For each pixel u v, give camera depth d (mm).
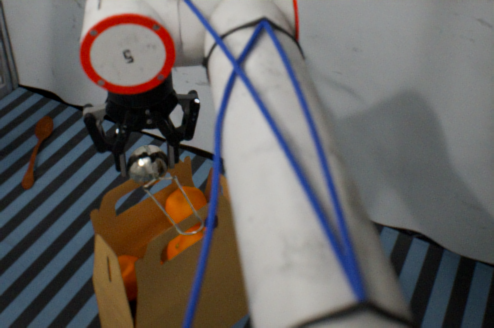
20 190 1177
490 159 929
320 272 288
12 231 1091
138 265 738
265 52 449
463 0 855
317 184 336
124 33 504
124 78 526
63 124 1346
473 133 928
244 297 920
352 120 1036
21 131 1327
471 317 935
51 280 1002
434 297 965
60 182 1194
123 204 1142
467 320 930
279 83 416
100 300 851
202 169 1219
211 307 869
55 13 1296
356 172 1076
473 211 984
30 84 1468
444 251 1040
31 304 965
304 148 361
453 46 892
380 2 913
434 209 1036
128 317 774
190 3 499
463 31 875
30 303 966
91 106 720
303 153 357
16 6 1362
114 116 711
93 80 523
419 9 881
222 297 879
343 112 1041
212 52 488
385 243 1056
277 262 302
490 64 868
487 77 878
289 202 327
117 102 684
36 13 1350
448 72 914
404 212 1067
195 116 735
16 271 1018
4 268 1023
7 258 1041
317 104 414
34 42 1397
